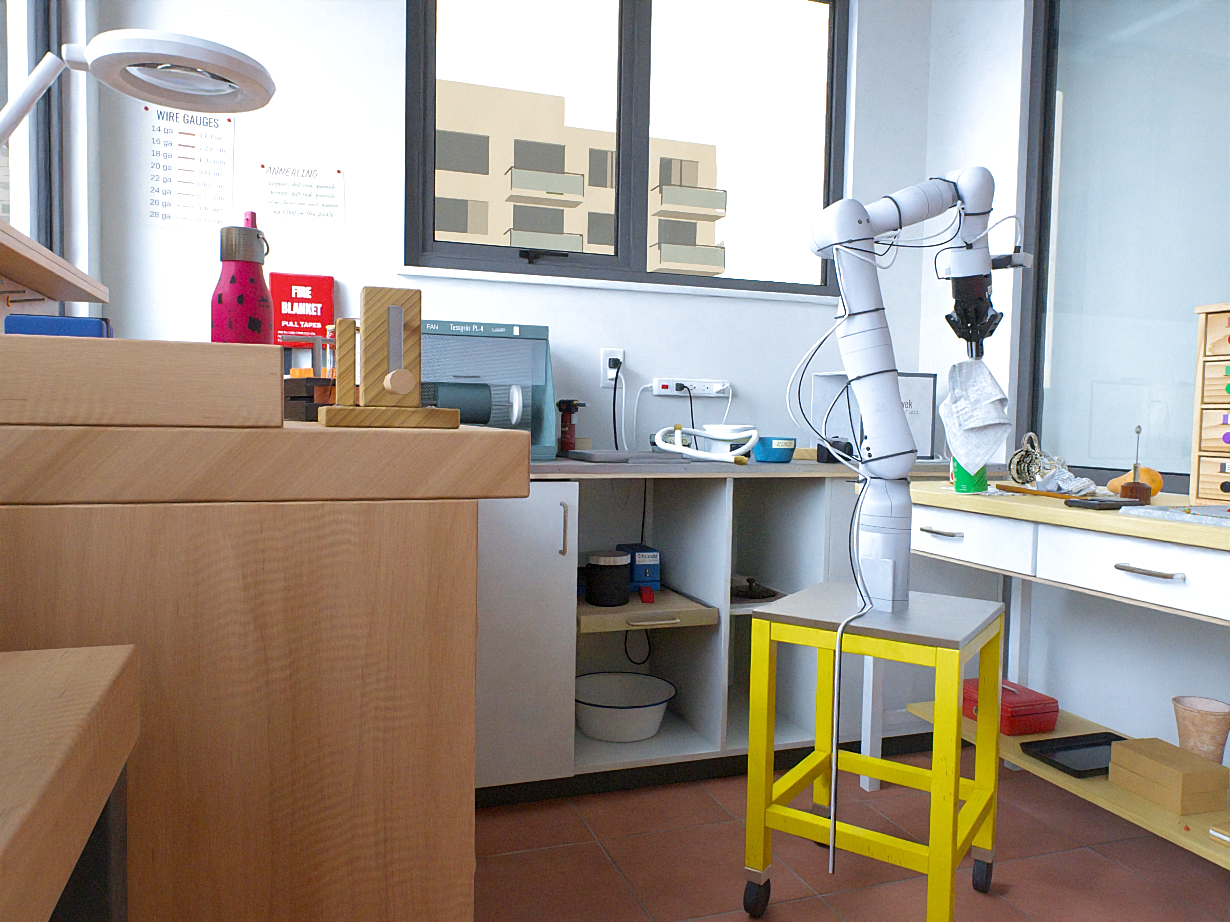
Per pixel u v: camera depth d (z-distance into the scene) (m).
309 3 2.286
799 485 2.386
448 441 0.573
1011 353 2.586
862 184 2.854
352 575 0.558
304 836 0.557
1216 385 1.672
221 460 0.530
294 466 0.543
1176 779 1.616
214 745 0.537
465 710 0.586
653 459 2.103
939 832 1.434
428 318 2.427
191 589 0.528
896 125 2.884
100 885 0.380
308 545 0.548
